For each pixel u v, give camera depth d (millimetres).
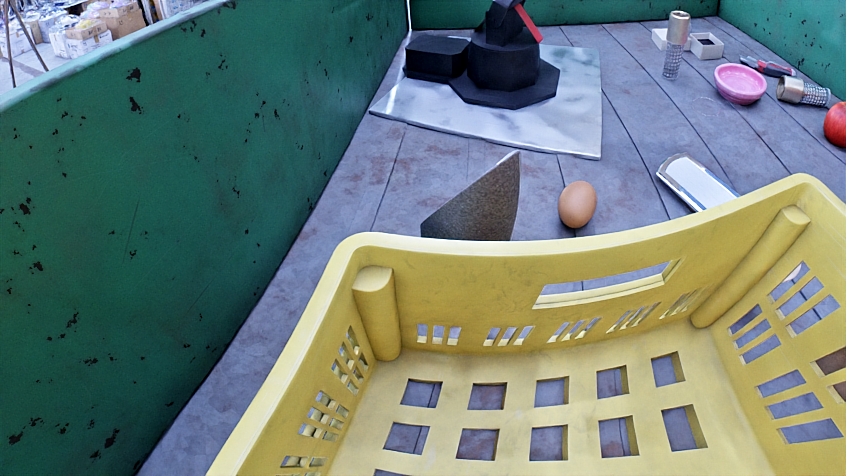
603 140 368
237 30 252
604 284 174
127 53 157
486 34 539
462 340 145
